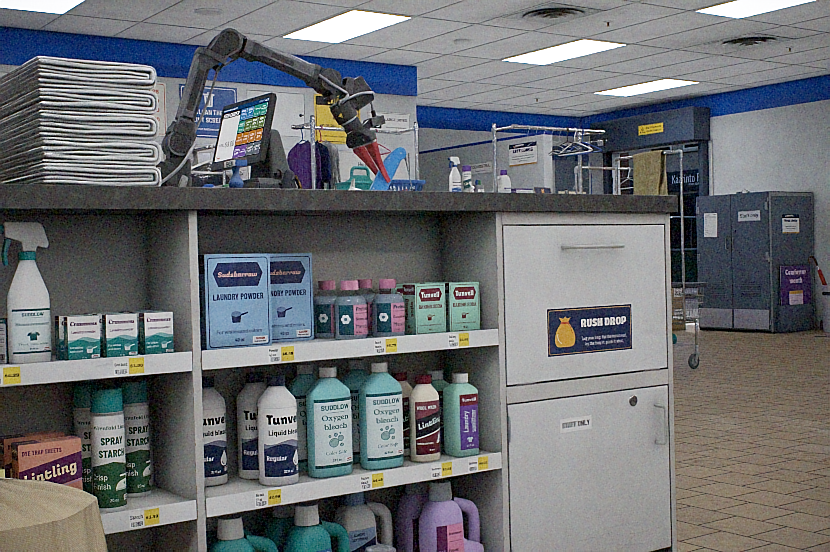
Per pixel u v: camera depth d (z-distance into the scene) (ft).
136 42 31.164
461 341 8.608
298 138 34.183
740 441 17.444
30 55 29.481
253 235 8.408
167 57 31.693
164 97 31.662
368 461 8.298
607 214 9.523
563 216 9.230
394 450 8.370
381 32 31.090
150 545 7.935
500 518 8.881
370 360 9.012
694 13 29.674
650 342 9.825
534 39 32.664
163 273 7.686
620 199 9.539
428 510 8.656
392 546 9.133
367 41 32.316
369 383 8.314
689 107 44.717
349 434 8.160
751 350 33.287
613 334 9.560
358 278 8.947
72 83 7.242
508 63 36.603
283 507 8.240
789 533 11.712
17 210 6.832
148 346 7.248
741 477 14.671
